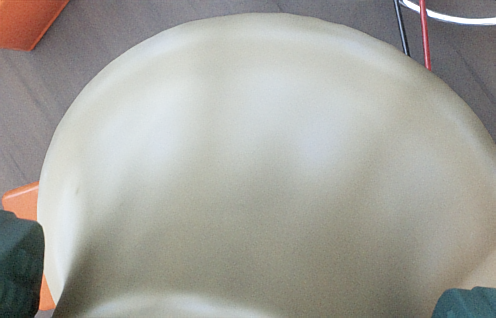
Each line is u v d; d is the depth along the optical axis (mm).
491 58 229
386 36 236
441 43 232
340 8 239
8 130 274
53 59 267
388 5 235
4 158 275
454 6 230
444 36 232
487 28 228
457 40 231
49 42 266
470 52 230
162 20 255
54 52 266
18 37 253
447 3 231
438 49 233
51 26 266
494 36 228
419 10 219
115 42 260
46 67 268
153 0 255
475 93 231
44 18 257
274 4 245
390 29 236
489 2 228
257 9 246
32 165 272
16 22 245
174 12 254
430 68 214
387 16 236
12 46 254
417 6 219
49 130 269
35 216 233
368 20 237
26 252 87
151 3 255
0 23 238
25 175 273
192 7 252
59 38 265
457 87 232
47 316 276
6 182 276
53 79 267
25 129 272
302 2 242
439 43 232
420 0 217
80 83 265
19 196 234
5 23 241
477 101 231
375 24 237
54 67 267
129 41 259
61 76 266
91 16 261
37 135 271
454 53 231
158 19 255
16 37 252
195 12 252
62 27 265
